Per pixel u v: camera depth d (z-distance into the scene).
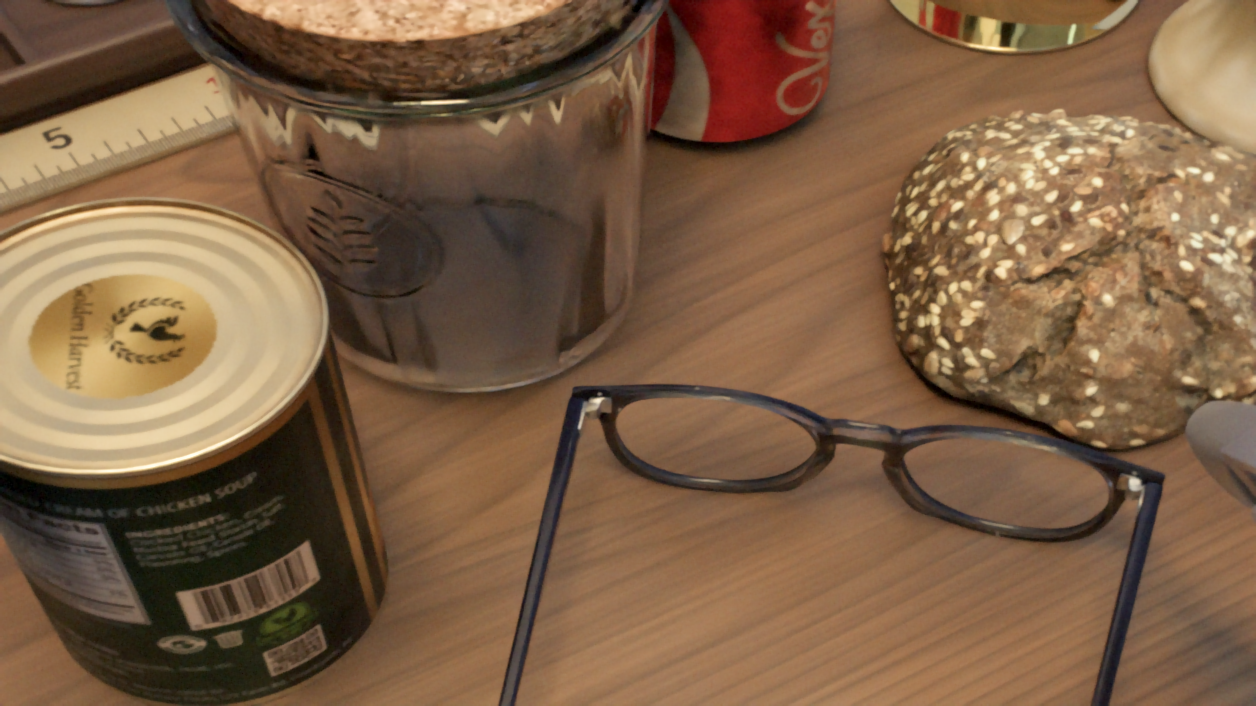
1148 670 0.560
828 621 0.570
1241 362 0.596
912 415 0.609
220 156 0.671
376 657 0.565
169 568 0.492
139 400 0.468
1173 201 0.604
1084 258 0.593
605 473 0.598
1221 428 0.460
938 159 0.631
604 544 0.585
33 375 0.472
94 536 0.479
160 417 0.465
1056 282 0.592
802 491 0.594
